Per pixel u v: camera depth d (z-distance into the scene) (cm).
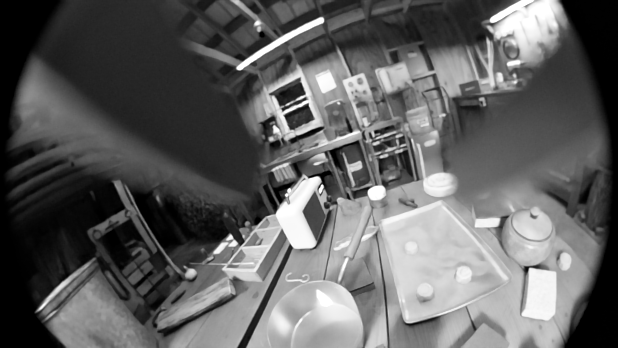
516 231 13.5
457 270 19.7
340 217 58.2
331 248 44.5
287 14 160.6
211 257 66.4
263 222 77.6
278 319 22.1
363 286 26.7
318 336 21.3
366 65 193.4
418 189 51.8
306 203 47.1
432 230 32.7
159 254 106.7
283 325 22.3
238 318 32.6
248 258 58.1
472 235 24.3
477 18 87.4
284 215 43.7
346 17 169.4
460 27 121.7
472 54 130.7
